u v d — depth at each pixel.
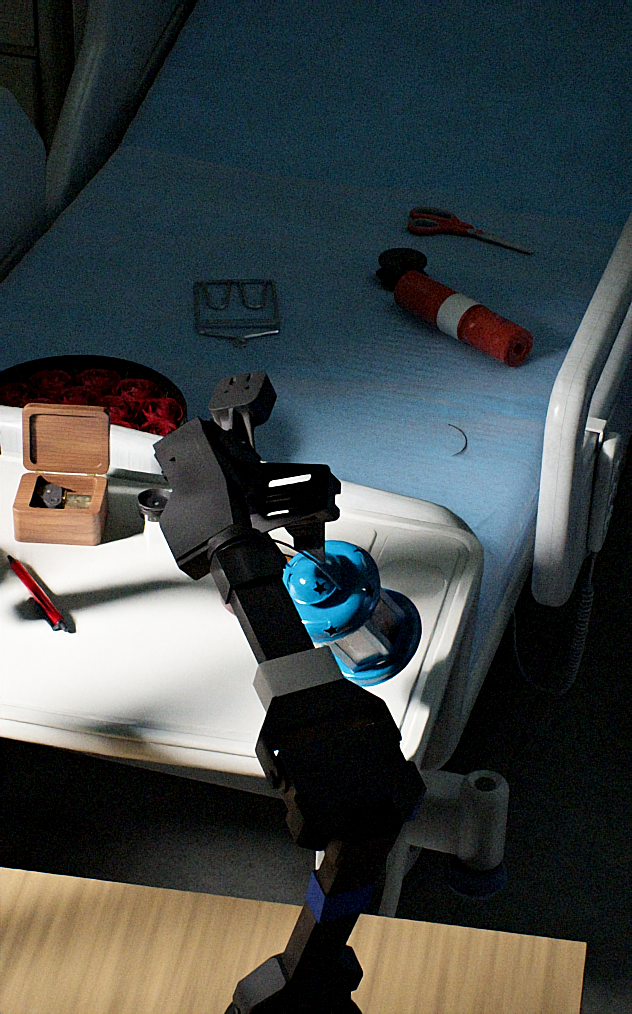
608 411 3.100
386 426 3.222
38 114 4.450
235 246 3.624
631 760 3.633
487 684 3.776
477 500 3.083
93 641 2.367
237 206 3.732
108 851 3.443
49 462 2.539
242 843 3.463
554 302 3.508
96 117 3.909
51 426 2.523
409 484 3.107
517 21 4.059
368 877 1.834
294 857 3.441
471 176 3.806
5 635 2.372
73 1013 2.168
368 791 1.774
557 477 2.926
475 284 3.547
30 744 3.634
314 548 2.049
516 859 3.448
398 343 3.402
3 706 2.278
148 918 2.270
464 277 3.561
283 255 3.606
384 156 3.848
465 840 2.807
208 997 2.188
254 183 3.797
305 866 3.426
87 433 2.524
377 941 2.251
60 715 2.269
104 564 2.474
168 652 2.355
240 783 2.861
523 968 2.226
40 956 2.226
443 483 3.112
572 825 3.510
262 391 2.047
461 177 3.806
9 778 3.569
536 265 3.602
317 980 1.967
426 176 3.810
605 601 3.963
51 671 2.327
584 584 4.001
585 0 4.089
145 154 3.874
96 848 3.448
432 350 3.387
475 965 2.228
